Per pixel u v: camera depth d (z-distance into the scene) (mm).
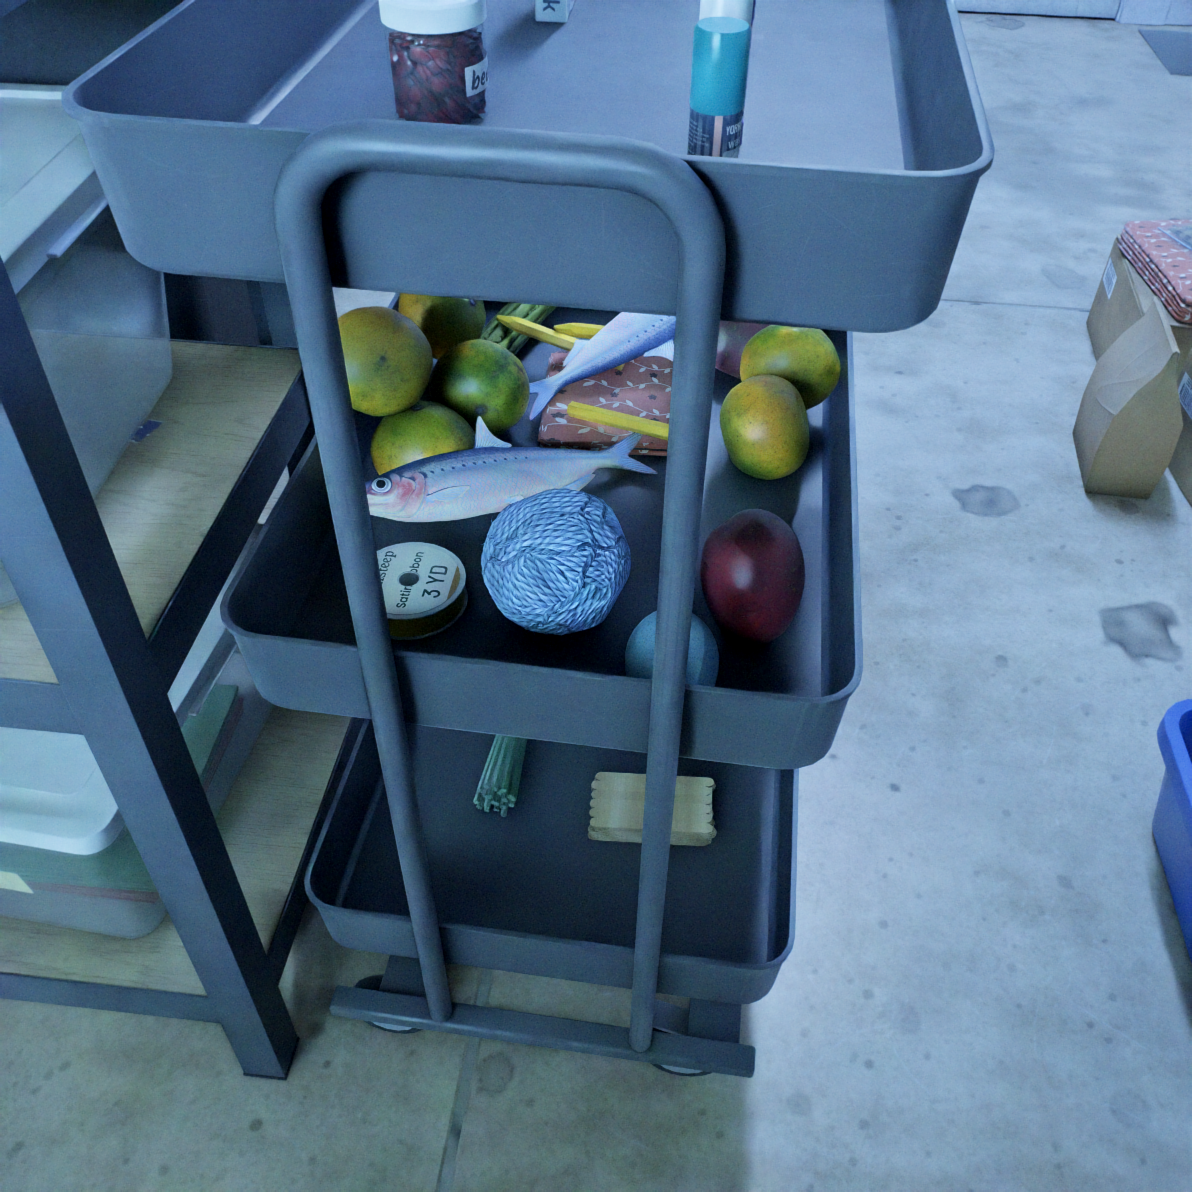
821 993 1076
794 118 647
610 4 798
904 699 1350
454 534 837
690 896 958
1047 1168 963
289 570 769
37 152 709
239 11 612
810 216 442
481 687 665
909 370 1883
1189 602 1480
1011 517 1604
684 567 550
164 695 704
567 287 481
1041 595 1486
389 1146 969
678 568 550
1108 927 1132
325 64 701
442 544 828
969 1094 1008
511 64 706
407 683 673
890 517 1600
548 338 976
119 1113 986
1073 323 2004
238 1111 989
